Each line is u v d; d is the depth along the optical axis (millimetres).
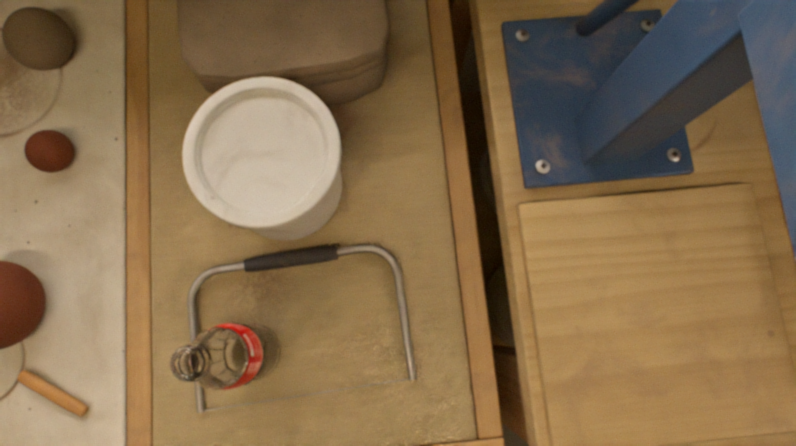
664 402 462
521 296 490
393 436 504
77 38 577
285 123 447
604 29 530
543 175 501
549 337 471
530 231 489
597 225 490
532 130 509
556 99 515
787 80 206
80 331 519
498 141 517
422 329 522
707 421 459
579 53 525
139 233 540
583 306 476
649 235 489
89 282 528
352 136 559
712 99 365
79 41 576
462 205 548
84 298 525
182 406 507
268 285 529
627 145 451
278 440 502
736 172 514
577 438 455
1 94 564
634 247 487
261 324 522
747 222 492
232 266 519
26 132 556
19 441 499
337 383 512
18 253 533
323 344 519
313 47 484
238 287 528
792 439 468
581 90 517
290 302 526
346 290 529
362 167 553
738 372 467
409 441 503
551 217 491
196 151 437
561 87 518
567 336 471
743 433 458
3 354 514
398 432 504
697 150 518
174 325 521
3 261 498
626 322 474
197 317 522
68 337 518
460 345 520
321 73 492
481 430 507
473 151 1228
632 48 526
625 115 409
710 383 465
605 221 491
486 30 539
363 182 550
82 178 548
